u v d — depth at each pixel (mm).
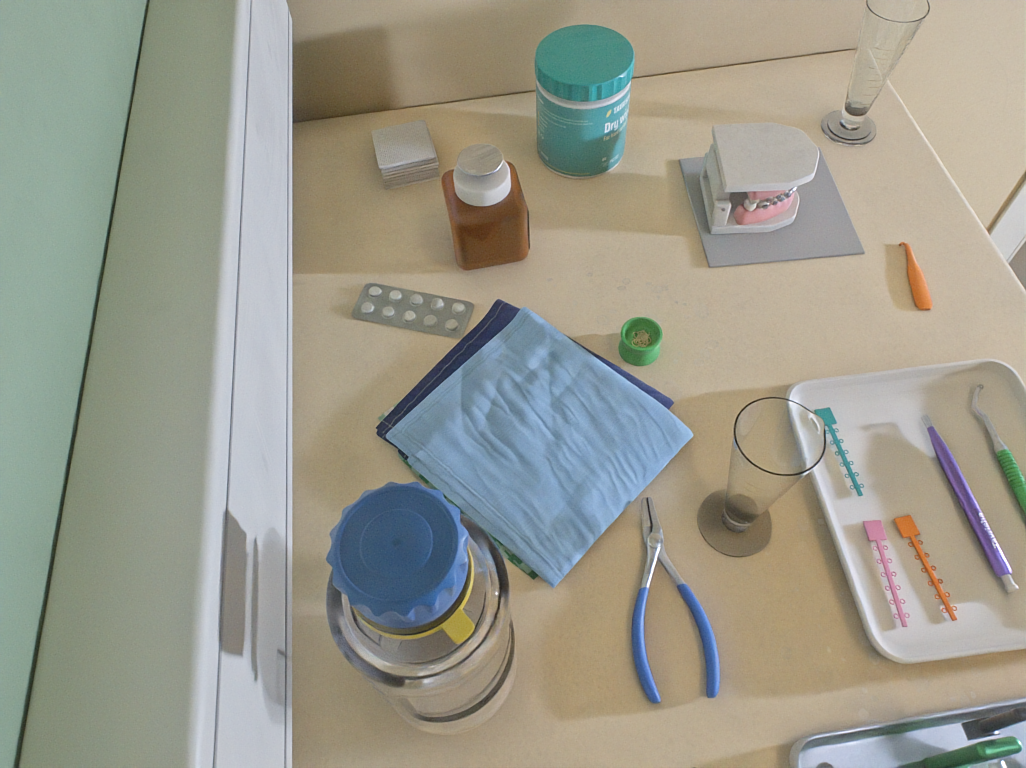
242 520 326
